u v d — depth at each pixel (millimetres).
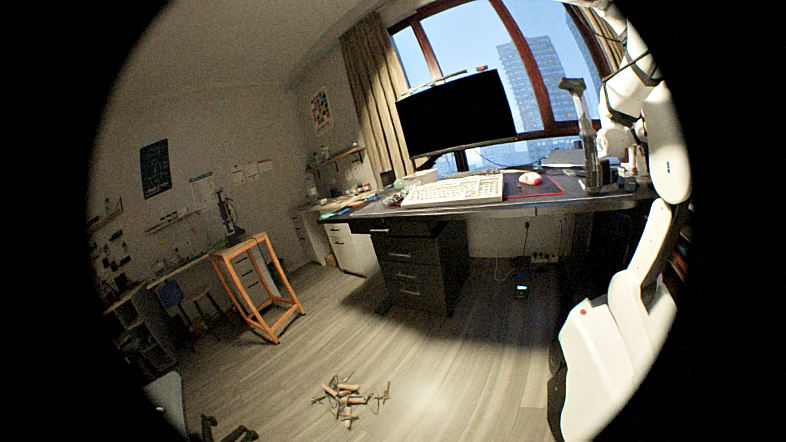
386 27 1224
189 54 537
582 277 695
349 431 378
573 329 298
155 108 609
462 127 949
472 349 699
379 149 1713
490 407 365
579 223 549
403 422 411
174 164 989
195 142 1182
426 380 608
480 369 570
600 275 552
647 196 140
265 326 907
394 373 687
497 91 750
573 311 336
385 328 1024
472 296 1079
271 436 265
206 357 657
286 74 1896
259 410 400
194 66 722
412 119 1107
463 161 1399
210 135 1331
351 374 706
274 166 2062
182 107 938
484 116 851
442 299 889
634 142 182
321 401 538
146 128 572
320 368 757
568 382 197
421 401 501
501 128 821
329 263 2099
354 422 427
